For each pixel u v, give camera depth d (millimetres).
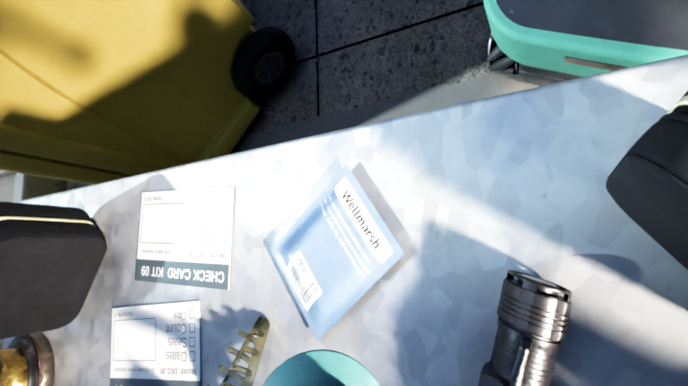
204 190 352
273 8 1345
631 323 202
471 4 1026
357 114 1145
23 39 775
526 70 837
